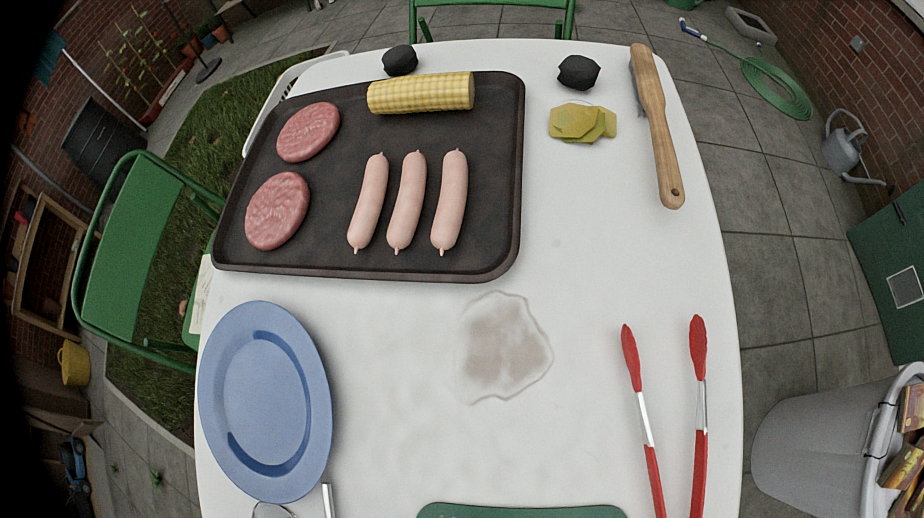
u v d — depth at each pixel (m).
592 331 0.262
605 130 0.340
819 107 1.478
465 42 0.408
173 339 0.819
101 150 0.826
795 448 0.608
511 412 0.237
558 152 0.329
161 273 0.917
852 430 0.437
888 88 0.864
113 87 0.915
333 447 0.215
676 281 0.280
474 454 0.223
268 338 0.237
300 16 1.848
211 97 1.456
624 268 0.284
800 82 1.607
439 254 0.281
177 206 1.052
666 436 0.229
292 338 0.232
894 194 0.973
